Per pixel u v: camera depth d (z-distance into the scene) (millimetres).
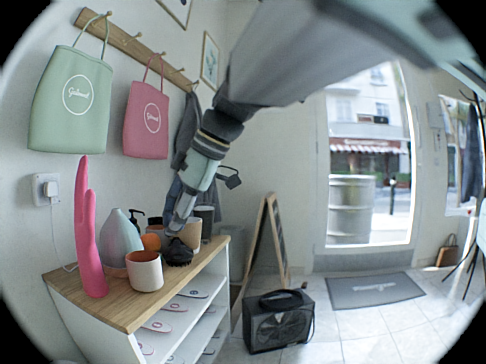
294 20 87
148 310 337
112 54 582
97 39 484
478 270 888
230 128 318
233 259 1620
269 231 1785
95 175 597
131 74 713
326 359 703
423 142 1441
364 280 1470
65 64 344
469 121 859
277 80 159
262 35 128
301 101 439
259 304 847
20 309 213
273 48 114
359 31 65
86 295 331
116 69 625
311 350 795
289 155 1724
